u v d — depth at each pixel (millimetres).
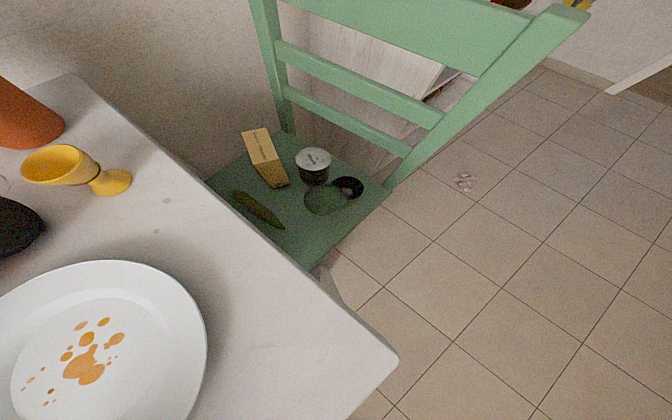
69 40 293
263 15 312
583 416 706
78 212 228
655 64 1085
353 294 852
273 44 358
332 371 173
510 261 899
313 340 182
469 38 202
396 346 784
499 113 1215
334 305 192
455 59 223
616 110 1220
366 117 632
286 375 173
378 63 459
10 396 163
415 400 724
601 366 758
